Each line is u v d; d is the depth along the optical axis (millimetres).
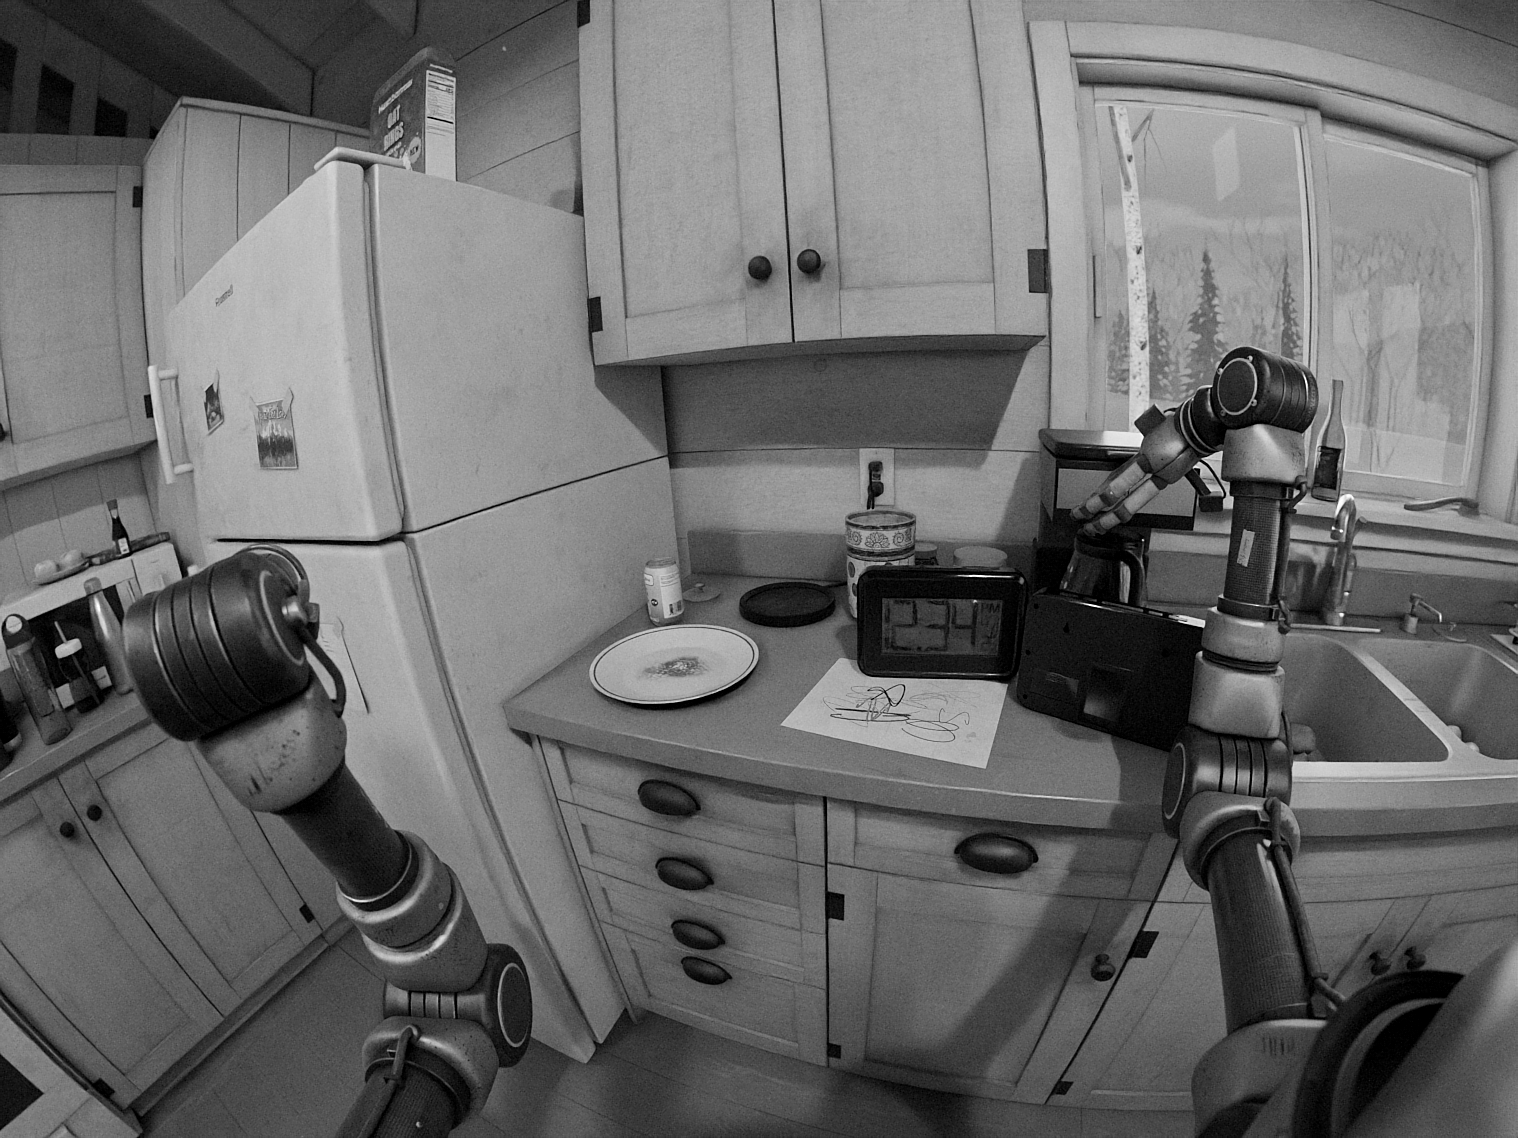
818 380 1103
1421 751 502
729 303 792
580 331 911
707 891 822
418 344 612
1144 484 513
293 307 523
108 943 603
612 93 723
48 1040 395
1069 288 874
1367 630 760
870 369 1062
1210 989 594
